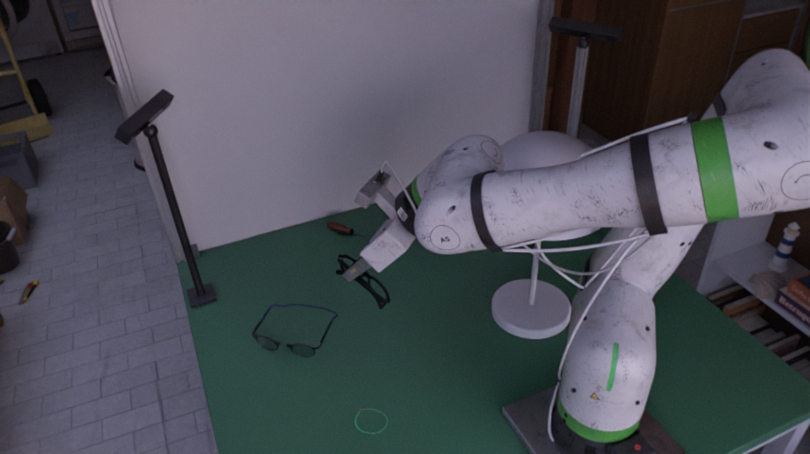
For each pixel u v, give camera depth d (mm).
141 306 2567
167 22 1261
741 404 1126
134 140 3437
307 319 1359
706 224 2855
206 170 1469
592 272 893
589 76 3550
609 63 3360
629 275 1010
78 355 2354
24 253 2904
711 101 3424
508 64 1653
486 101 1689
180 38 1287
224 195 1524
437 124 1665
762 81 745
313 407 1166
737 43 3312
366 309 1377
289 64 1412
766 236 2002
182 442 2018
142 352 2354
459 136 1716
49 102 4364
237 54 1353
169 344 2382
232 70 1367
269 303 1407
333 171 1613
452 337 1297
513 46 1628
